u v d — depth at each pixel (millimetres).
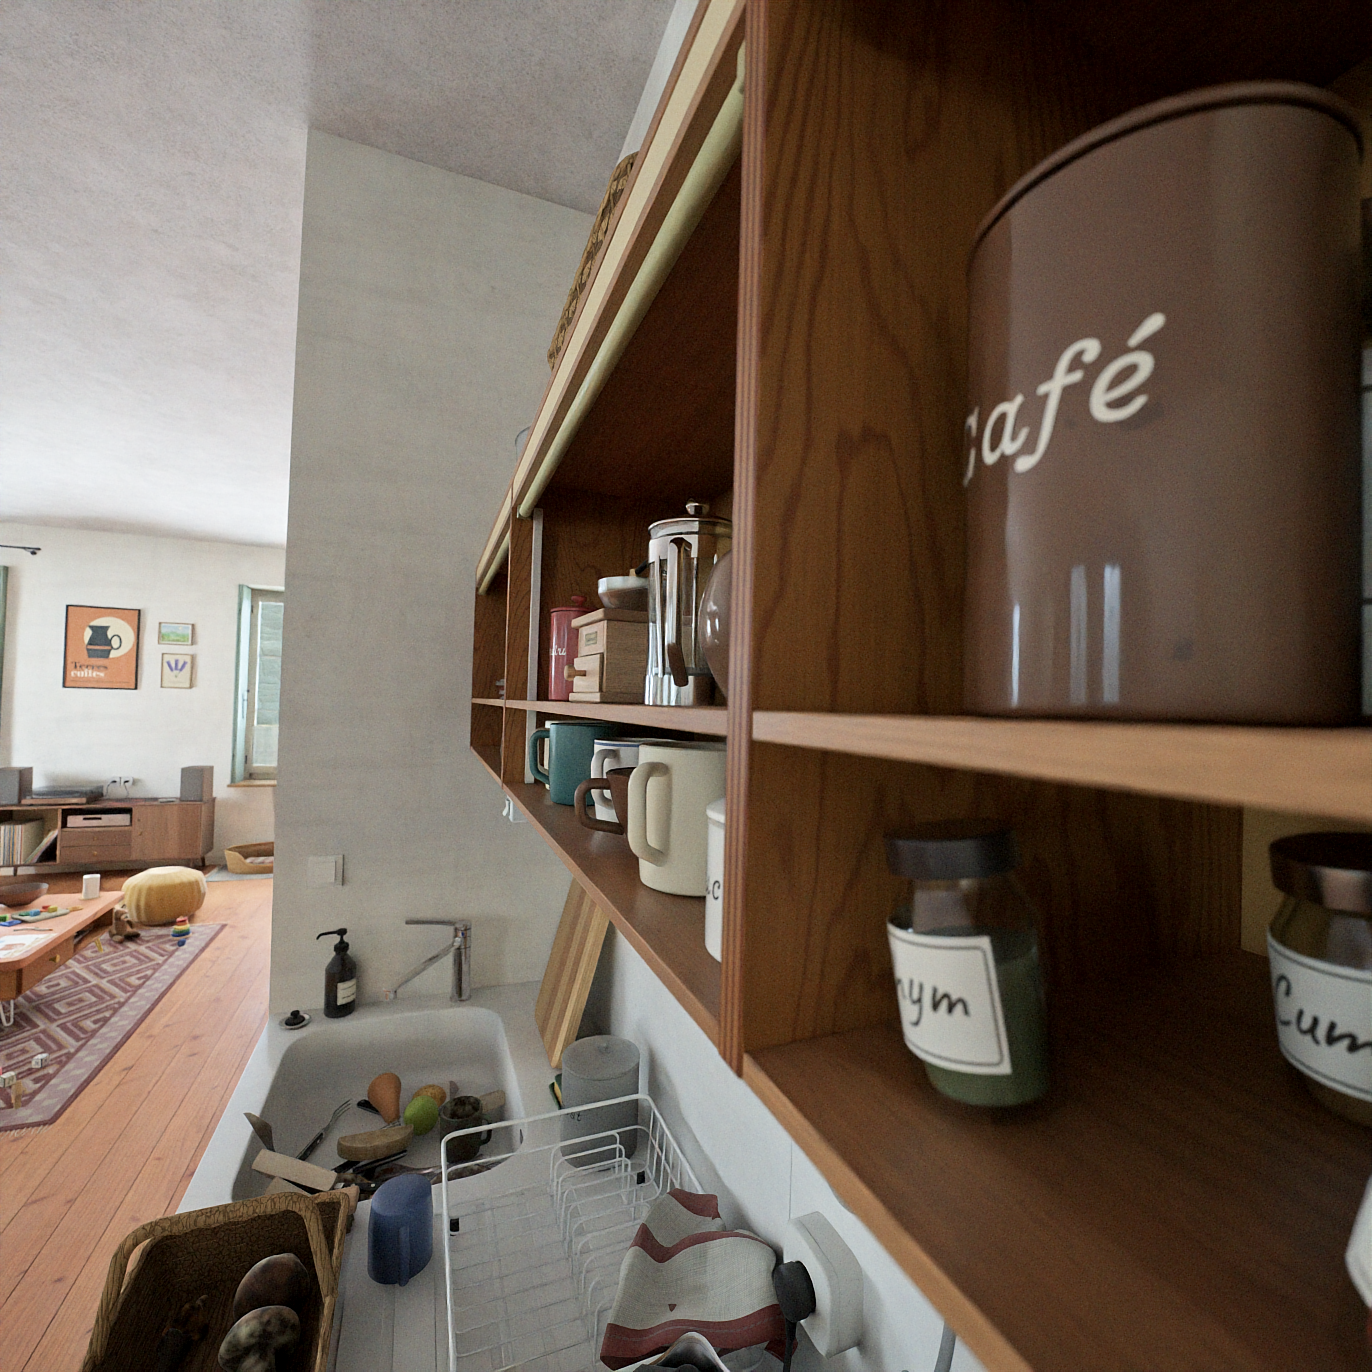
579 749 718
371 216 1604
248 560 6088
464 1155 1262
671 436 749
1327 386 151
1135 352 159
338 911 1568
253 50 1359
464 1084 1526
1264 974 295
